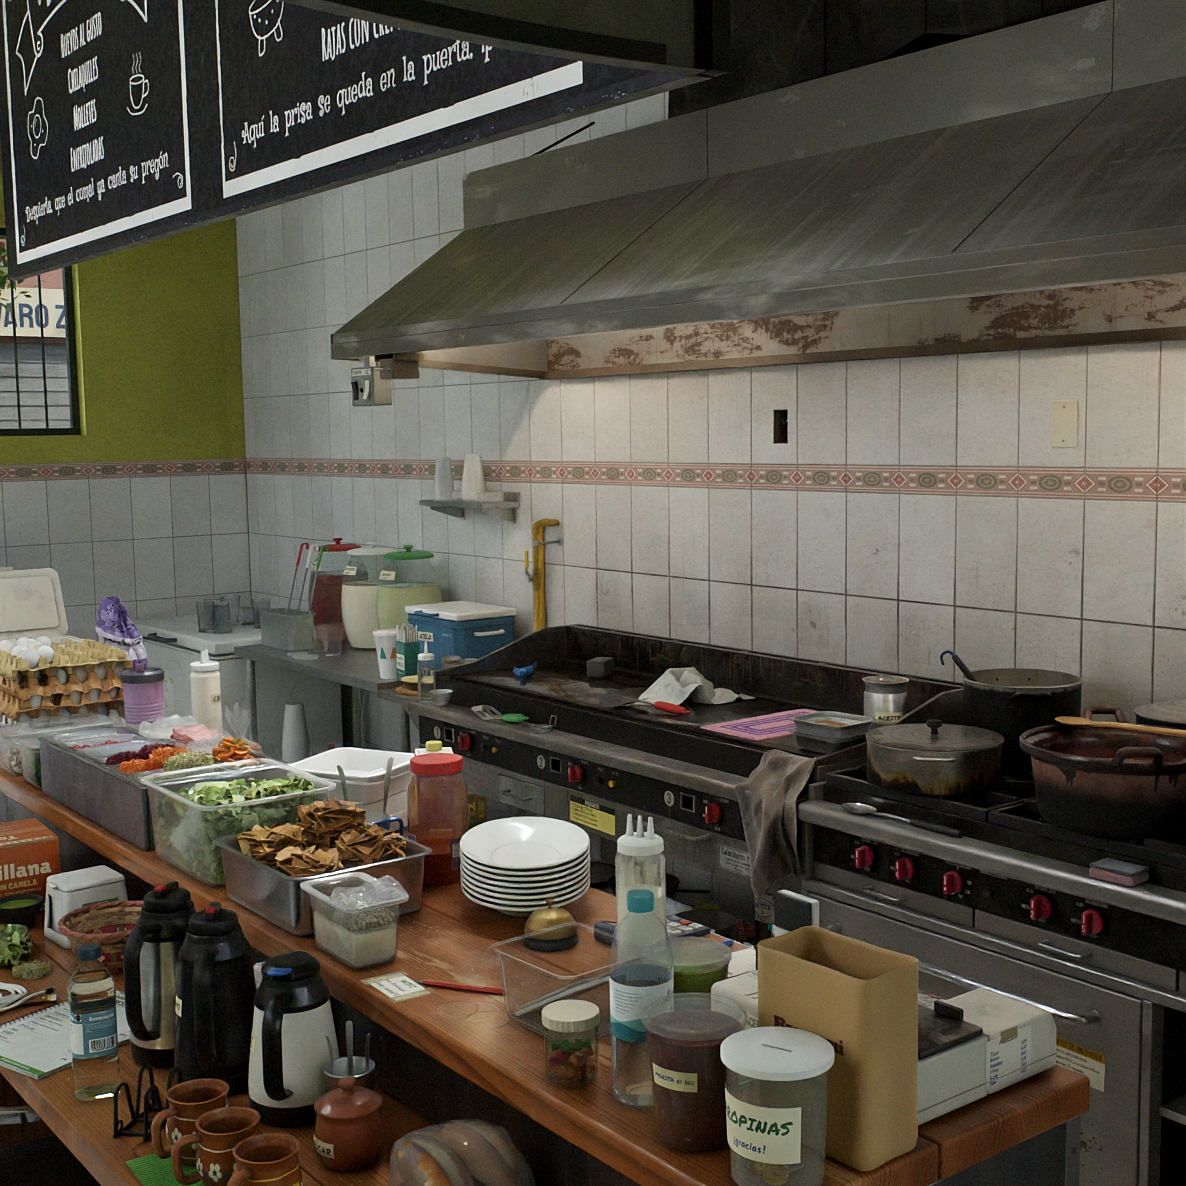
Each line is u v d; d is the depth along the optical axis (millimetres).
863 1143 1583
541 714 4532
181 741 3245
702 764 3957
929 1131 1678
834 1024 1600
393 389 6392
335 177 3246
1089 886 2928
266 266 7259
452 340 4357
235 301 7527
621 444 5184
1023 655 3918
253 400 7497
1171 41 3080
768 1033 1605
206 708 3577
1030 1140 1754
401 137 3022
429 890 2592
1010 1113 1722
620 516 5220
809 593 4520
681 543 4972
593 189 4631
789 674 4462
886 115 3690
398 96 3018
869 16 3722
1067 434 3751
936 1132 1675
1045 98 3328
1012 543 3918
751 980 1931
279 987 2074
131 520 7289
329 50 3228
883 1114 1598
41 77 4703
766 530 4647
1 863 2977
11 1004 2525
